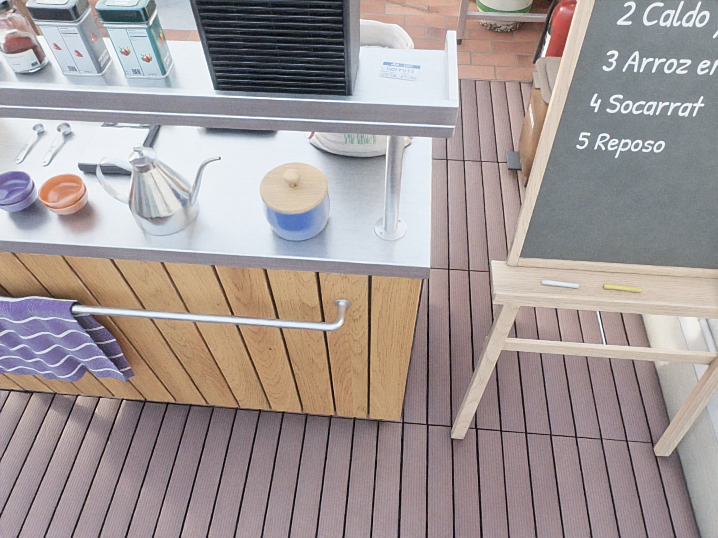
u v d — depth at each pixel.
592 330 1.778
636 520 1.430
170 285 0.965
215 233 0.883
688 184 0.893
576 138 0.853
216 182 0.954
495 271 1.046
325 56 0.593
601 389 1.653
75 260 0.925
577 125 0.838
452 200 2.141
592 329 1.780
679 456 1.535
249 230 0.886
